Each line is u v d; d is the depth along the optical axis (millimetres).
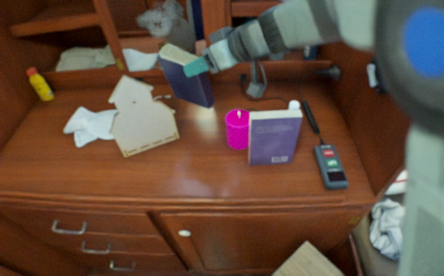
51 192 618
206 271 1065
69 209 624
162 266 1005
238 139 673
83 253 925
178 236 726
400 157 485
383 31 128
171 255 875
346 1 169
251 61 452
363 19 158
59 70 951
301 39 290
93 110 845
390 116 520
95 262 1025
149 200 574
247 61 451
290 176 637
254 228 684
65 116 830
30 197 588
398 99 133
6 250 709
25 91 839
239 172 651
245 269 1045
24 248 790
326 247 813
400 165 485
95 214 622
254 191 611
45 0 913
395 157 503
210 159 683
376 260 663
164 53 559
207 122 783
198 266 994
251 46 419
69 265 1036
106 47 1028
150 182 637
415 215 152
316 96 854
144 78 911
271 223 658
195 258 902
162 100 866
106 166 676
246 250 836
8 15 735
